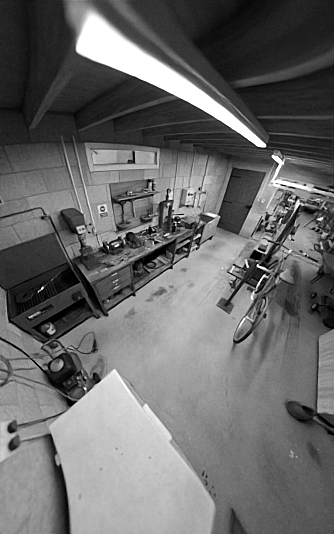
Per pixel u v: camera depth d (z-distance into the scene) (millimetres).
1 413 525
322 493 833
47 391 1001
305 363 1551
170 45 204
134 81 559
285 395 1303
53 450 634
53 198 1312
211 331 1953
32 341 1313
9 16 304
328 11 218
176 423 1174
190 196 2898
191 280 2774
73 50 245
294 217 1910
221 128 1028
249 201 3845
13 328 1113
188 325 2023
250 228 4144
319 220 6402
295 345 1751
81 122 1036
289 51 252
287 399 1271
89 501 458
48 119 954
